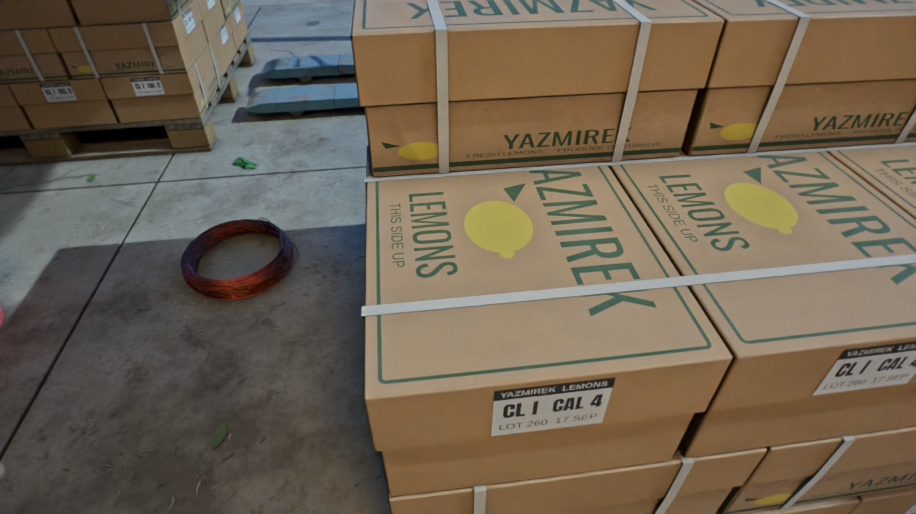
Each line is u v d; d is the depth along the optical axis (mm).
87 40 1731
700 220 576
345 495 1011
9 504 993
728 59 596
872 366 468
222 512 985
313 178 1890
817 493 659
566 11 587
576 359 431
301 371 1238
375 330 456
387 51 544
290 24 3289
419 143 621
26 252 1579
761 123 657
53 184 1874
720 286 496
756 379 456
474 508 545
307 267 1522
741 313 469
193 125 1974
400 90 573
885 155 686
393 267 519
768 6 607
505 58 565
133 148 2031
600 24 555
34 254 1571
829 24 584
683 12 586
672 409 470
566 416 453
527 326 459
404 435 441
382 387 411
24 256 1564
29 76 1784
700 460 547
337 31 3170
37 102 1836
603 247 541
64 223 1692
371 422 423
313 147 2065
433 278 507
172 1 1748
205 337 1319
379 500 1004
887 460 612
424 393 409
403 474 492
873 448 585
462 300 483
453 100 588
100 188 1851
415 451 469
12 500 999
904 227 565
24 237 1636
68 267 1525
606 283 500
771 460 569
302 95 2245
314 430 1119
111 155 2005
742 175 647
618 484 556
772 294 487
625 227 567
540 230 563
